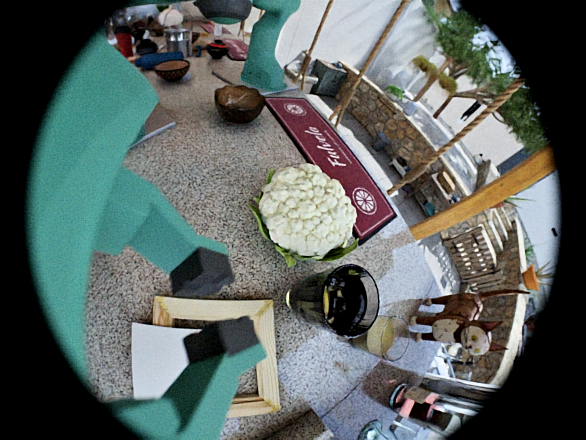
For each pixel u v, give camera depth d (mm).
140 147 305
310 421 164
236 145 396
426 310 359
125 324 167
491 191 719
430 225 1218
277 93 591
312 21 1693
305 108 586
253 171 376
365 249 380
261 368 202
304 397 201
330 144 518
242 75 550
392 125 2327
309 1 1378
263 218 265
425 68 2027
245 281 270
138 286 202
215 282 51
